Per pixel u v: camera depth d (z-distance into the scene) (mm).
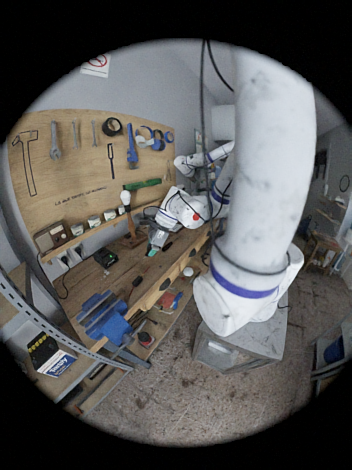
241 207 155
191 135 1297
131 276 566
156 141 788
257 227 146
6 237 233
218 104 1685
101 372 604
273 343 304
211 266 237
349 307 765
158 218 542
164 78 597
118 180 722
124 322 298
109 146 573
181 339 1023
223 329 220
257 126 91
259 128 90
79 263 633
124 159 700
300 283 1419
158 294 646
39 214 368
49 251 410
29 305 181
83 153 463
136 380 659
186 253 746
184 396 563
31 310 181
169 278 707
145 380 670
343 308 812
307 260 1550
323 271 1510
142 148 784
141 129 700
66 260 541
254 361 375
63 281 500
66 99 227
